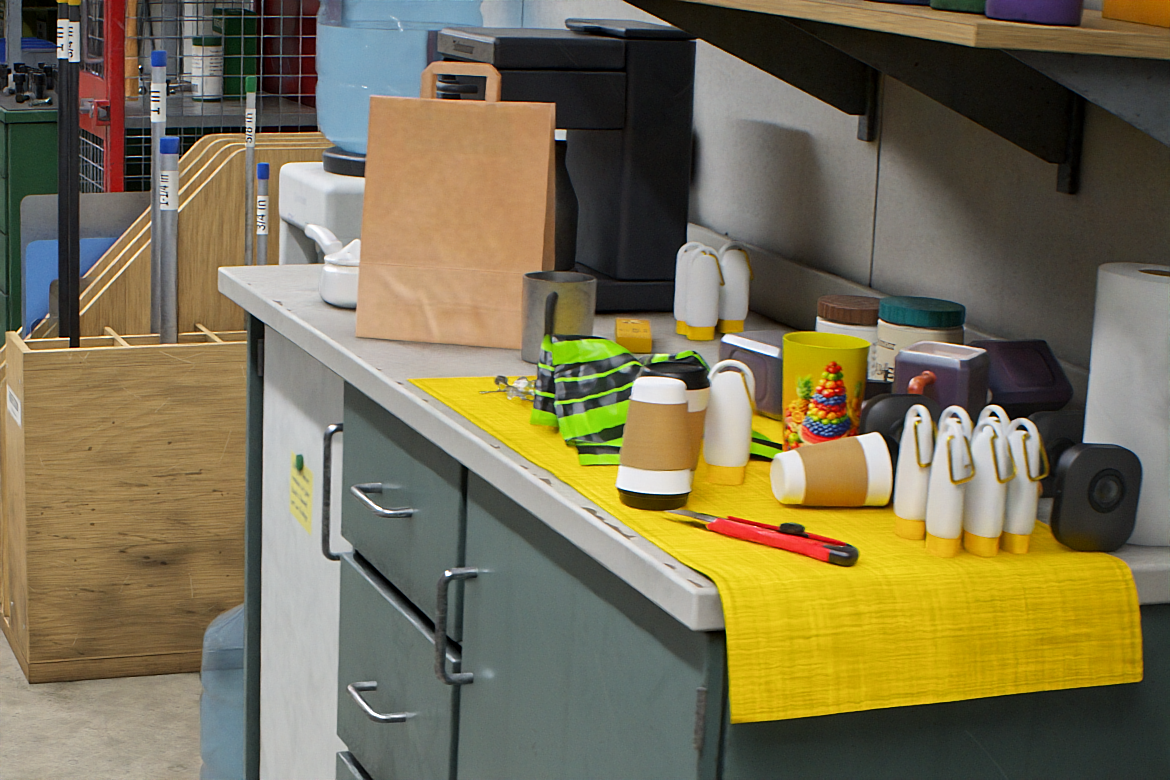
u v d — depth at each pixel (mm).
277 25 5172
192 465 4402
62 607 4426
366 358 2677
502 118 2685
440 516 2497
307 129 5007
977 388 2199
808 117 2893
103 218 4670
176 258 4312
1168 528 2018
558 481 2161
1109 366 1997
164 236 4291
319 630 3126
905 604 1888
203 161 4599
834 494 2067
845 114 2801
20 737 4194
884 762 1963
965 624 1900
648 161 2930
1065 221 2374
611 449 2214
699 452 2136
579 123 2888
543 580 2222
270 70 5258
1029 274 2452
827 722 1934
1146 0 1998
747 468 2220
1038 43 1788
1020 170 2444
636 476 2057
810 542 1934
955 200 2580
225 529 4463
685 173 2949
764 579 1867
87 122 4899
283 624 3304
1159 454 1994
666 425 2041
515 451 2267
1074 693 1994
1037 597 1921
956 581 1905
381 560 2713
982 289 2547
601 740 2116
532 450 2267
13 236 5374
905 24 1870
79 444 4328
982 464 1938
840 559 1911
